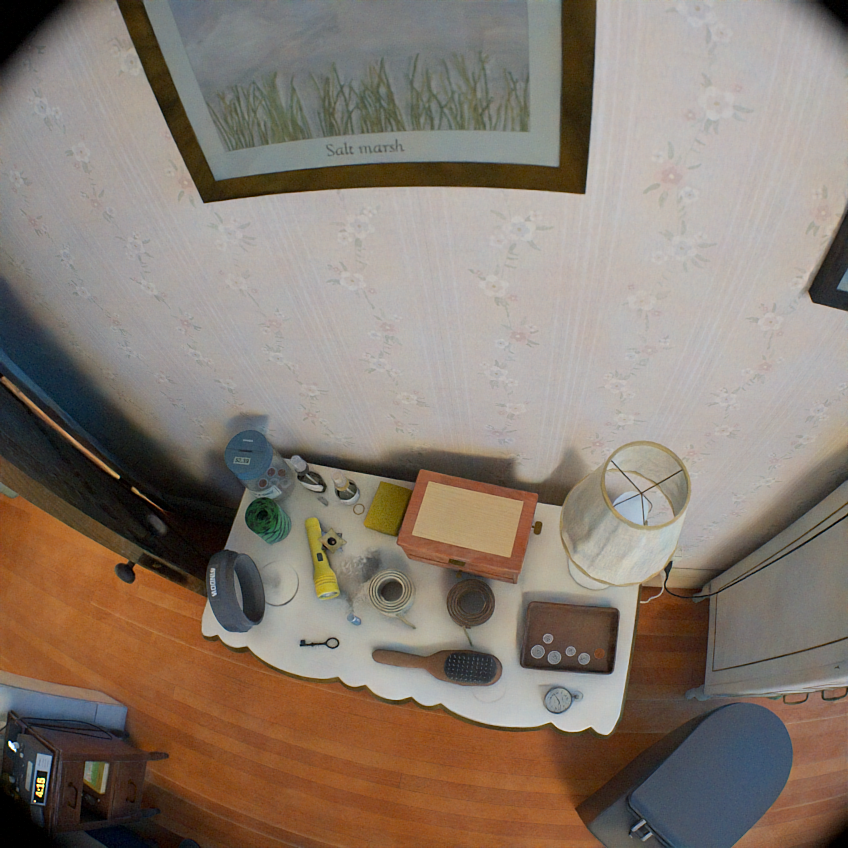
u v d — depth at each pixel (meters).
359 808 1.295
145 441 1.285
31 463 0.620
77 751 0.951
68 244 0.598
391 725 1.444
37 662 1.576
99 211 0.537
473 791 1.304
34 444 0.779
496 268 0.559
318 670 0.847
